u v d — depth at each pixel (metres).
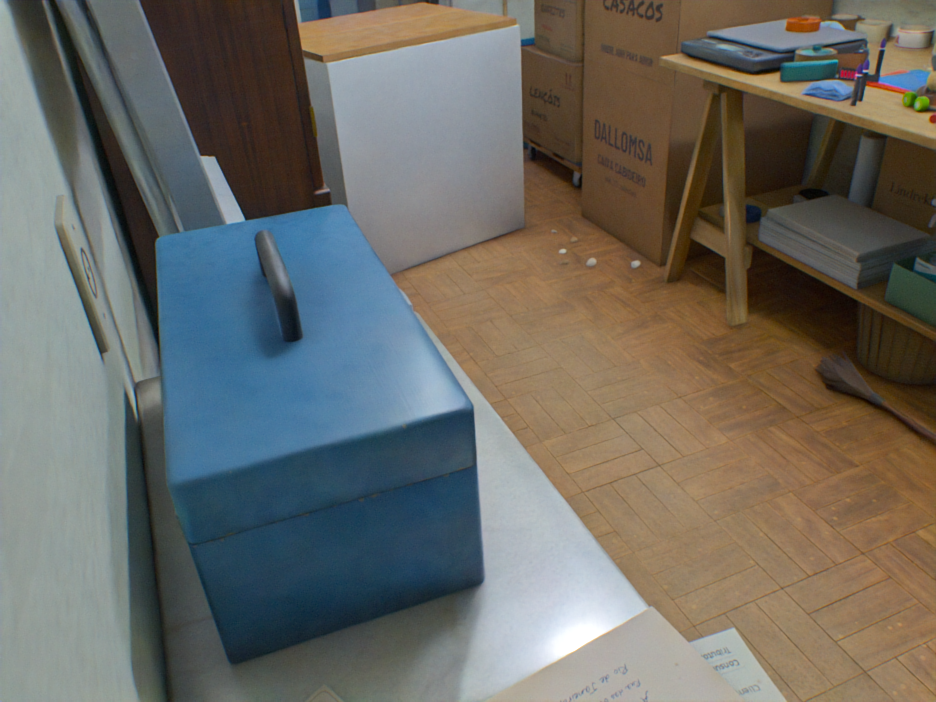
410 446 0.499
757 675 0.510
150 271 1.349
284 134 1.330
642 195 2.777
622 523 1.740
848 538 1.665
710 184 2.708
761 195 2.619
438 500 0.531
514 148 2.975
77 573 0.383
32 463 0.356
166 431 0.500
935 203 1.828
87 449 0.495
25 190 0.526
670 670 0.512
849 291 2.047
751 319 2.453
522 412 2.111
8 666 0.258
